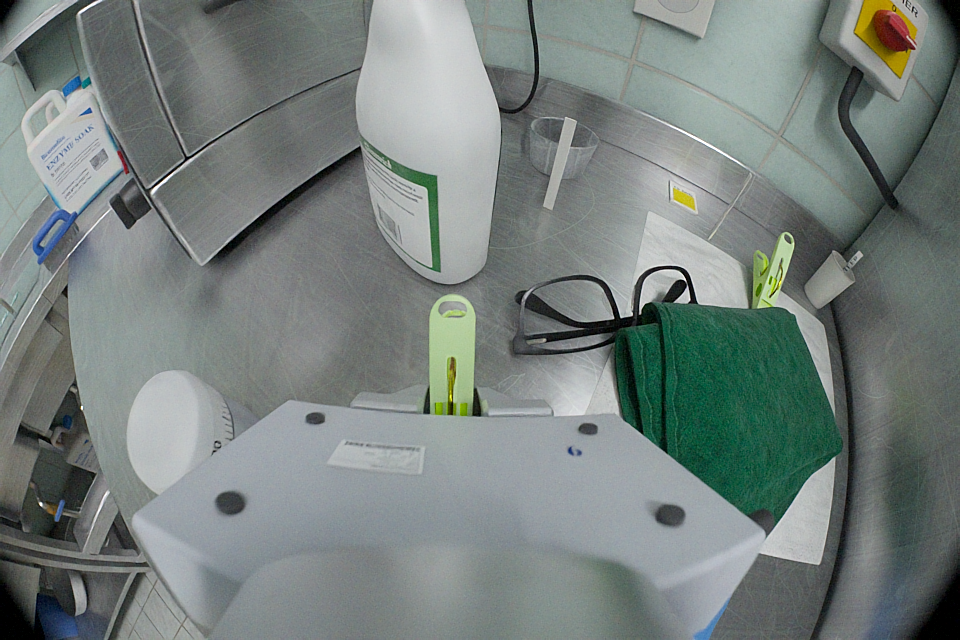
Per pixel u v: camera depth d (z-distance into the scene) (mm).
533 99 364
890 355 118
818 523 102
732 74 212
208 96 127
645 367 152
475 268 201
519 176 288
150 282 192
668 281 224
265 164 201
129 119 84
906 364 93
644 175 319
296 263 212
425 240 173
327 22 167
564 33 285
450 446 77
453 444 78
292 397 156
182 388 94
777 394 135
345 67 213
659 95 285
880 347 136
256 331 177
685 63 238
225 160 167
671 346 149
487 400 114
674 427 136
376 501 51
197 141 138
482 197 155
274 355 169
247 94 153
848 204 197
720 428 127
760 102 212
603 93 323
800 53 136
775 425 124
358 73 230
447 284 208
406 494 54
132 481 100
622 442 79
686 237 259
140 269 199
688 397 140
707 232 271
